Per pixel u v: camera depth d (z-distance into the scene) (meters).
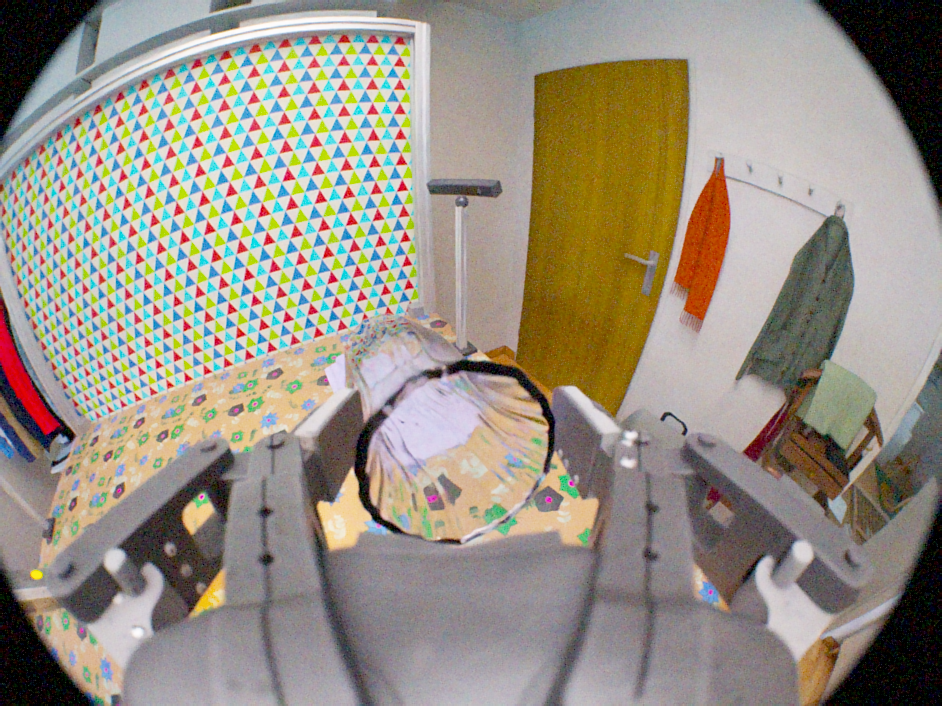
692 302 0.878
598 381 1.541
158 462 0.391
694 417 1.050
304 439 0.065
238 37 0.238
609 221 1.168
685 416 1.096
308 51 0.370
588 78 0.872
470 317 1.980
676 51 0.480
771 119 0.346
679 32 0.406
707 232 0.738
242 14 0.297
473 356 0.730
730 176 0.600
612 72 0.760
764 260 0.613
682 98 0.591
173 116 0.283
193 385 0.614
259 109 0.405
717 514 0.944
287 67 0.373
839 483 0.290
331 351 0.751
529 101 1.241
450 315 1.886
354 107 0.519
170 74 0.207
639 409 1.259
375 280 0.807
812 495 0.474
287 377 0.657
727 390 0.878
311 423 0.071
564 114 1.094
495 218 1.679
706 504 1.009
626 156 0.944
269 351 0.731
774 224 0.528
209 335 0.606
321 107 0.481
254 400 0.583
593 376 1.566
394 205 0.720
